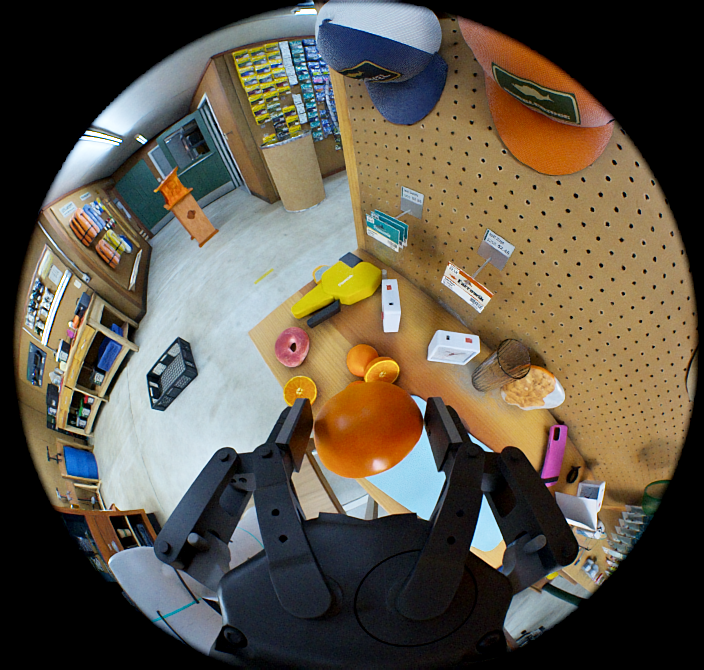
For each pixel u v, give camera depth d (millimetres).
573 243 137
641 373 87
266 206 2303
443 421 86
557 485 257
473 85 73
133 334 1777
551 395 245
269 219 2121
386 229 318
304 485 405
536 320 266
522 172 134
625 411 126
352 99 188
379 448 88
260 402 1249
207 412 1254
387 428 92
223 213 2521
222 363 1399
